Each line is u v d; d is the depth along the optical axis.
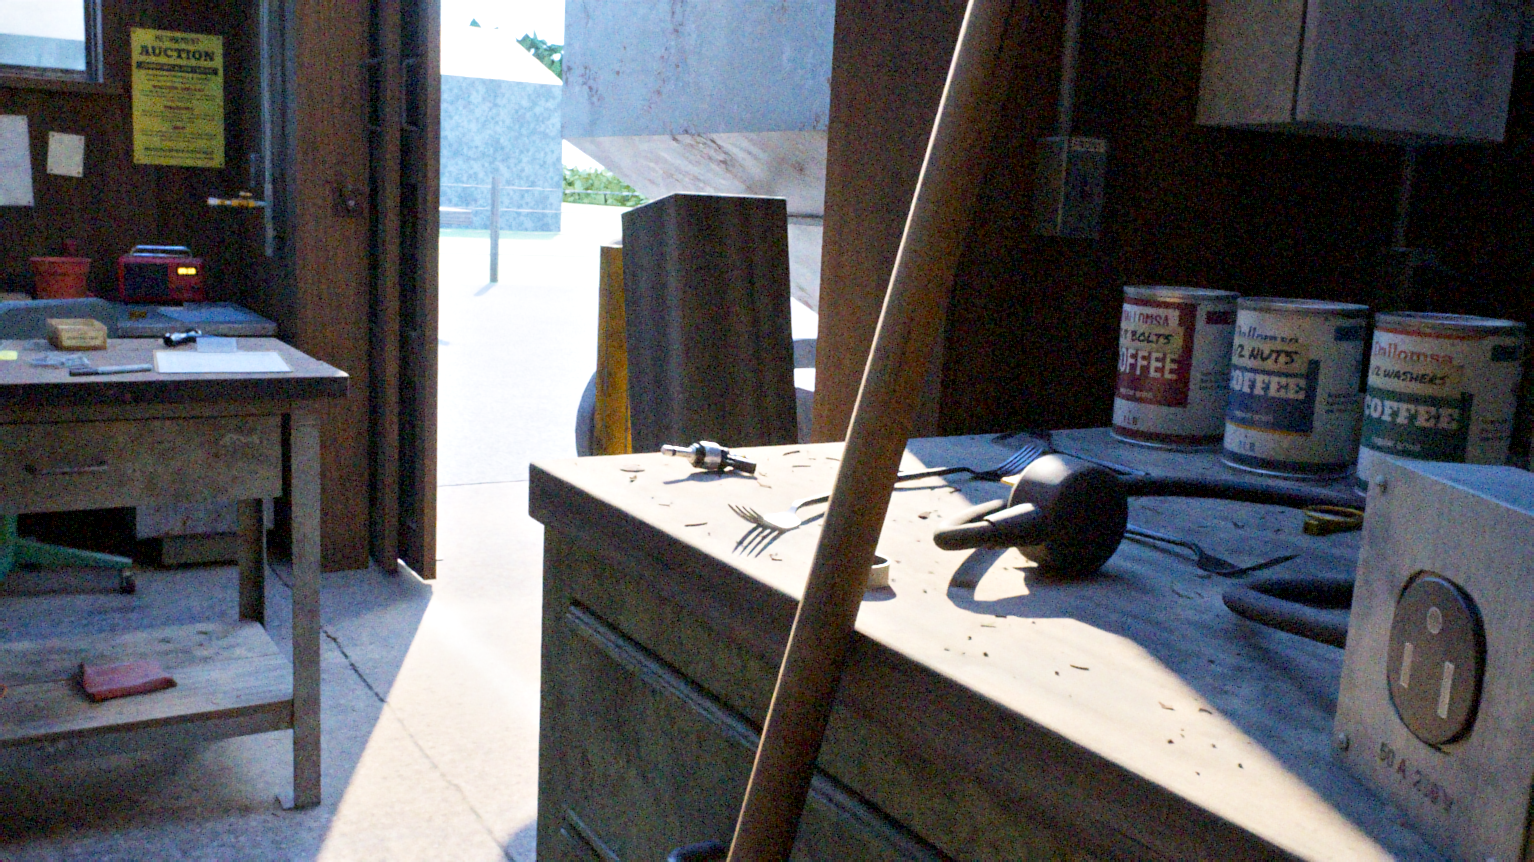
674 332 1.456
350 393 4.144
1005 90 0.650
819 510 0.912
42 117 4.360
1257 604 0.626
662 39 3.957
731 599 0.769
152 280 4.459
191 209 4.629
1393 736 0.486
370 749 2.910
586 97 4.433
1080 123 1.478
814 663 0.649
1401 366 1.001
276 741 2.926
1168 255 1.580
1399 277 1.744
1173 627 0.691
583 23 4.428
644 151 4.257
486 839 2.536
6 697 2.522
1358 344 1.099
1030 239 1.470
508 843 2.525
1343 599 0.741
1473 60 1.569
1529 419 1.800
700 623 0.824
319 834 2.523
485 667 3.440
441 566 4.325
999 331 1.469
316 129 3.966
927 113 1.440
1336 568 0.827
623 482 0.969
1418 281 1.736
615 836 0.936
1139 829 0.509
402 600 3.954
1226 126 1.571
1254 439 1.117
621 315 1.586
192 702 2.544
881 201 1.517
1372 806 0.488
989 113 0.644
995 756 0.579
